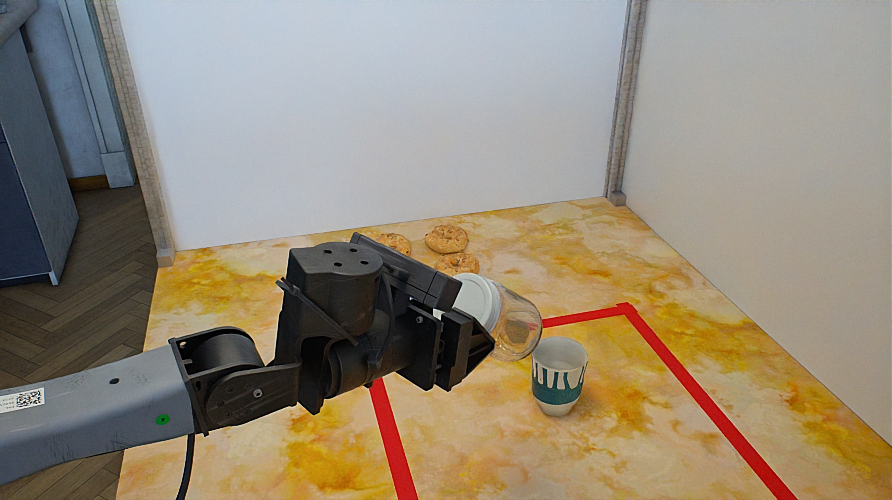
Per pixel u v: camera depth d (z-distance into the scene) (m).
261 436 0.978
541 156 1.545
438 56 1.370
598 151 1.578
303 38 1.285
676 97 1.344
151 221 1.349
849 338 1.005
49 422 0.468
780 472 0.920
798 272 1.086
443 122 1.442
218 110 1.308
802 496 0.887
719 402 1.035
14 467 0.464
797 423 0.998
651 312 1.234
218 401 0.516
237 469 0.926
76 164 3.495
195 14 1.218
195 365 0.535
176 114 1.292
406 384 1.071
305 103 1.345
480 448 0.957
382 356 0.593
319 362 0.563
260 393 0.528
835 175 0.989
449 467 0.928
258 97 1.316
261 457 0.944
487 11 1.352
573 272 1.350
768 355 1.130
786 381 1.075
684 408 1.024
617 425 0.994
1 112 2.460
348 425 0.995
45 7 3.131
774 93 1.084
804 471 0.922
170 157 1.328
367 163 1.442
